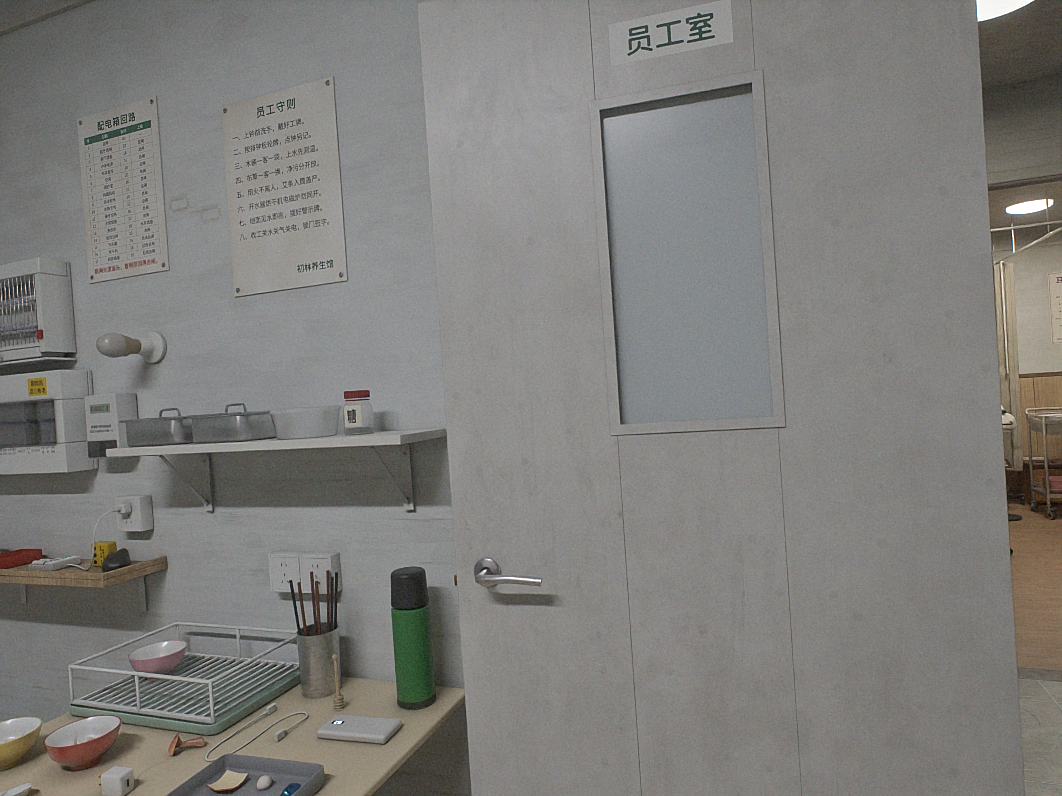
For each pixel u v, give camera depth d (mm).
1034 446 6428
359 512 1485
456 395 1227
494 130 1194
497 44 1188
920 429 1027
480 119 1201
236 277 1578
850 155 1043
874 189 1035
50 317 1718
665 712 1142
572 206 1161
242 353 1585
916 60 1015
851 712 1064
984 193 996
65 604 1825
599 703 1172
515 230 1189
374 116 1439
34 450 1719
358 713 1304
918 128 1017
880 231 1034
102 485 1761
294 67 1507
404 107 1413
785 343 1075
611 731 1167
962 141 1002
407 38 1405
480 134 1201
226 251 1591
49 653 1854
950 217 1009
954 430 1015
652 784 1151
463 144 1210
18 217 1841
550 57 1164
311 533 1532
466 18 1202
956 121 1003
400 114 1417
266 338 1559
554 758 1196
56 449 1690
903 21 1018
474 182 1207
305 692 1392
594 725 1175
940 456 1021
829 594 1068
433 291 1403
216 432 1422
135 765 1164
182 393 1654
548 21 1163
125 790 1071
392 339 1441
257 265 1555
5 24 1813
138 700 1319
